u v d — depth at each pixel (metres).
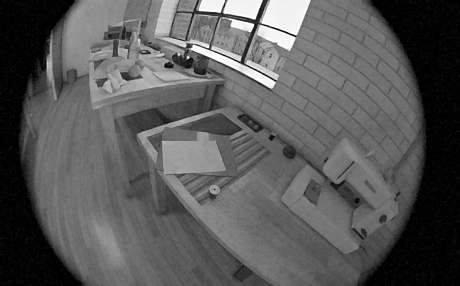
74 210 0.665
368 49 0.331
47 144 0.857
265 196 0.494
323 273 0.275
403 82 0.245
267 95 0.778
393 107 0.329
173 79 0.690
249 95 0.854
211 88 0.927
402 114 0.295
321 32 0.457
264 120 0.843
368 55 0.345
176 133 0.595
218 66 0.926
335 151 0.375
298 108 0.686
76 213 0.660
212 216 0.393
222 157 0.572
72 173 0.863
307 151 0.719
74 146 1.052
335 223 0.359
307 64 0.575
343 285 0.211
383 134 0.400
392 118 0.346
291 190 0.444
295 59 0.604
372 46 0.308
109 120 0.545
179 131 0.609
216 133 0.676
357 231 0.309
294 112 0.708
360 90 0.439
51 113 1.142
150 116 1.469
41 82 1.457
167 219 0.973
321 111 0.609
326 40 0.460
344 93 0.501
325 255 0.335
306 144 0.713
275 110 0.777
